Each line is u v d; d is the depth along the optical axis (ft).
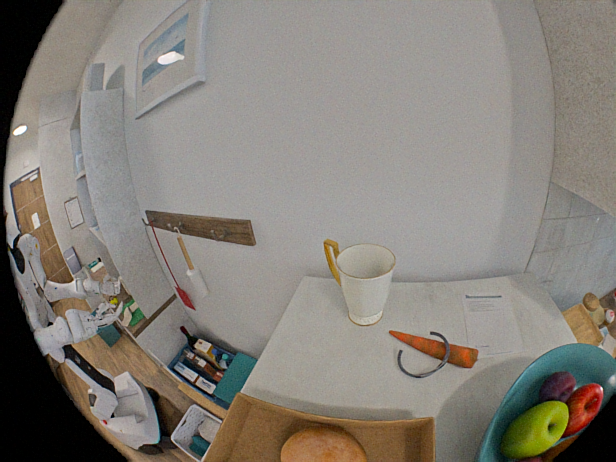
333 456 0.255
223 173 1.502
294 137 1.294
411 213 1.296
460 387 0.522
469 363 0.575
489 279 1.125
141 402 1.111
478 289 1.070
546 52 0.692
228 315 2.239
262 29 1.080
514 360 0.527
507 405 0.297
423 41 0.940
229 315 2.231
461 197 1.191
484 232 1.223
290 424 0.446
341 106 1.174
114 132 1.534
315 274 1.621
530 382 0.325
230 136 1.386
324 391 0.619
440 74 0.989
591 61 0.317
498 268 1.279
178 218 1.759
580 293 1.095
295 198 1.432
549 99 0.814
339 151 1.266
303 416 0.439
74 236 2.783
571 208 0.954
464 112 1.028
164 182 1.729
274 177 1.415
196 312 2.546
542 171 0.986
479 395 0.446
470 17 0.797
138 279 1.883
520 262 1.220
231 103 1.301
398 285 1.255
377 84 1.090
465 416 0.377
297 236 1.532
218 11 1.056
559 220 1.015
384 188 1.282
